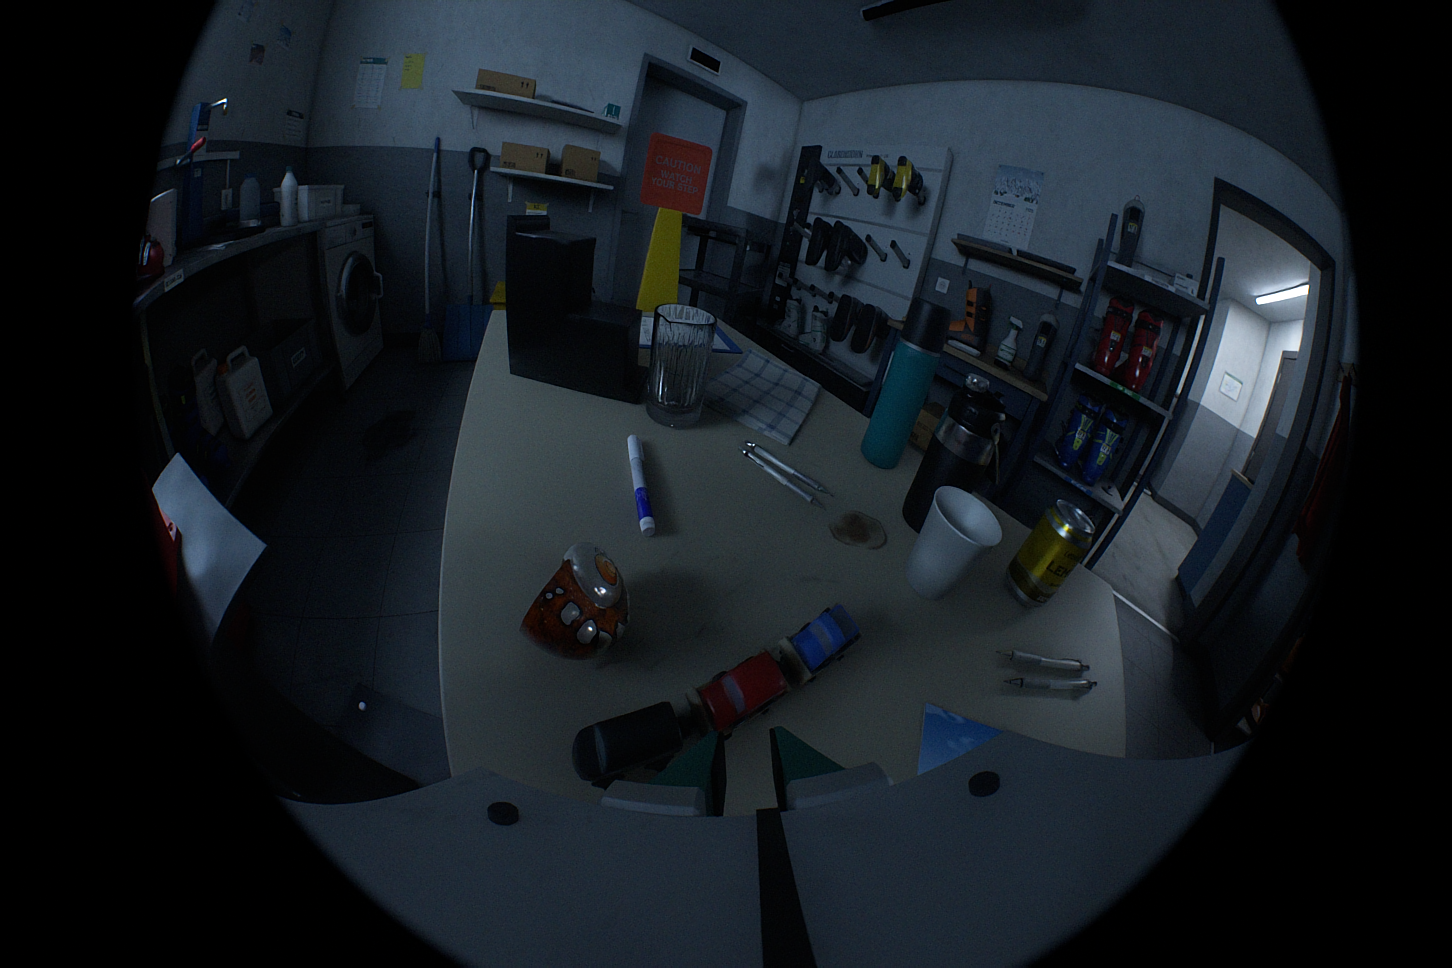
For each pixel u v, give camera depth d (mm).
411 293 1419
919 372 403
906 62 1613
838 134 2433
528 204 1753
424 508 737
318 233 618
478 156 1436
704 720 122
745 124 2493
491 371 414
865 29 1449
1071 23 659
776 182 2926
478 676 111
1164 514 1536
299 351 574
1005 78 1282
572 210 1956
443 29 965
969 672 173
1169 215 685
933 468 320
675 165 1066
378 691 249
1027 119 1245
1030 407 1069
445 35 991
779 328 2649
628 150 2019
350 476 637
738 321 3283
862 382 1939
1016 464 1403
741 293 2057
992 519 242
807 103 2693
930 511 262
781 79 2400
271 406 410
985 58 1224
